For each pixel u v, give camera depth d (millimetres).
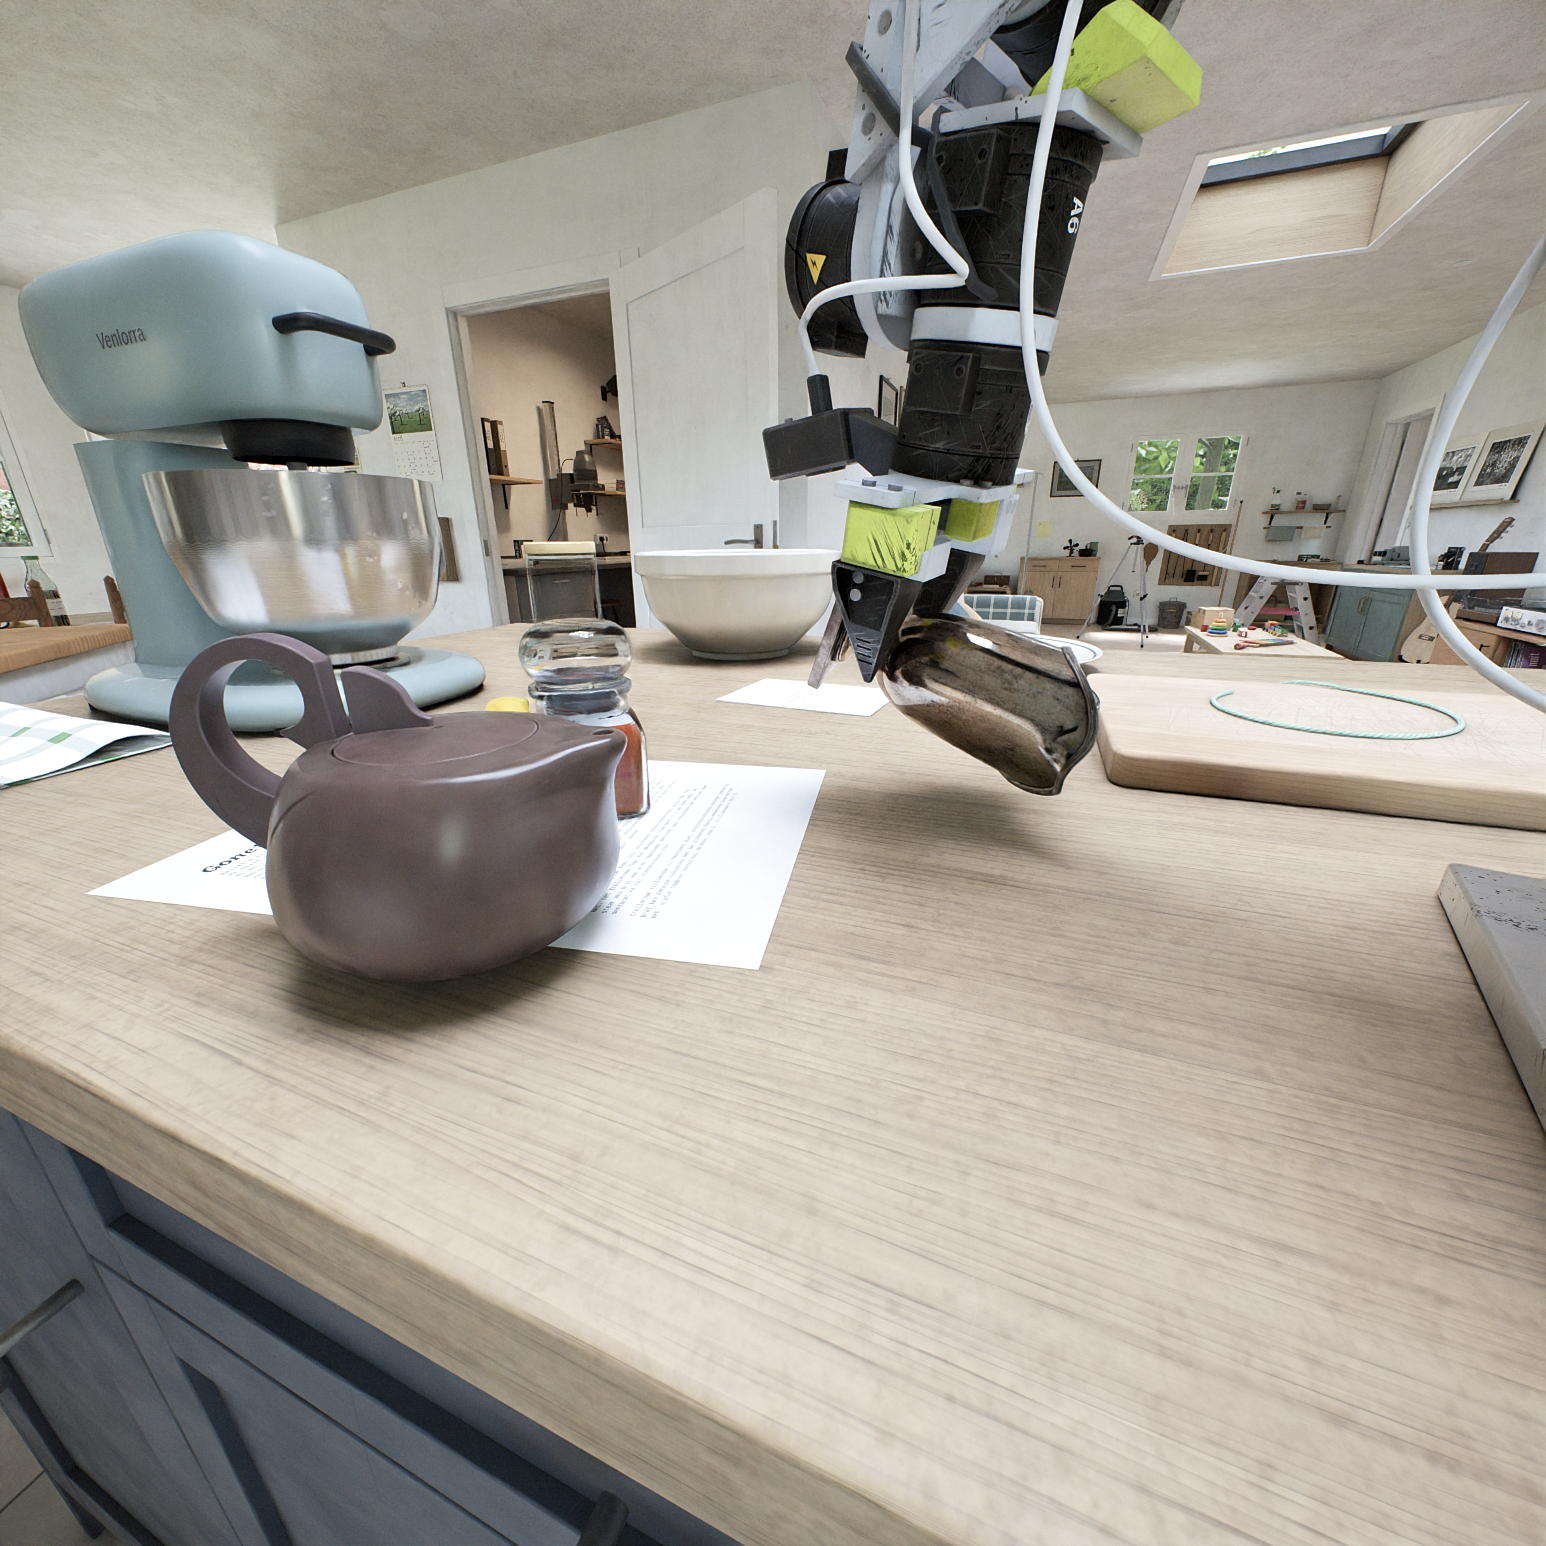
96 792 397
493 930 198
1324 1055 187
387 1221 144
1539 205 3096
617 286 2547
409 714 223
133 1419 459
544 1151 160
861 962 230
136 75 2133
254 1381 285
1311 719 441
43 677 1063
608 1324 125
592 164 2523
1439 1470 104
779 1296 129
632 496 2808
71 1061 190
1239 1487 103
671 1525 194
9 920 262
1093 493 216
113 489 563
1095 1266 134
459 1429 228
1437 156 2909
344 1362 247
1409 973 221
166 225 3136
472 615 3462
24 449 3986
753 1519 119
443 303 2934
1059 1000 210
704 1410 114
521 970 228
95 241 3293
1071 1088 177
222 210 3002
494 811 194
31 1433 636
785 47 2044
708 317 2244
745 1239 140
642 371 2571
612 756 220
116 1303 334
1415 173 3090
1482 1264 133
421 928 189
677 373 2426
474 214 2762
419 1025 203
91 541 4314
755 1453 111
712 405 2331
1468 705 472
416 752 204
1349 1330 123
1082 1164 155
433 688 575
